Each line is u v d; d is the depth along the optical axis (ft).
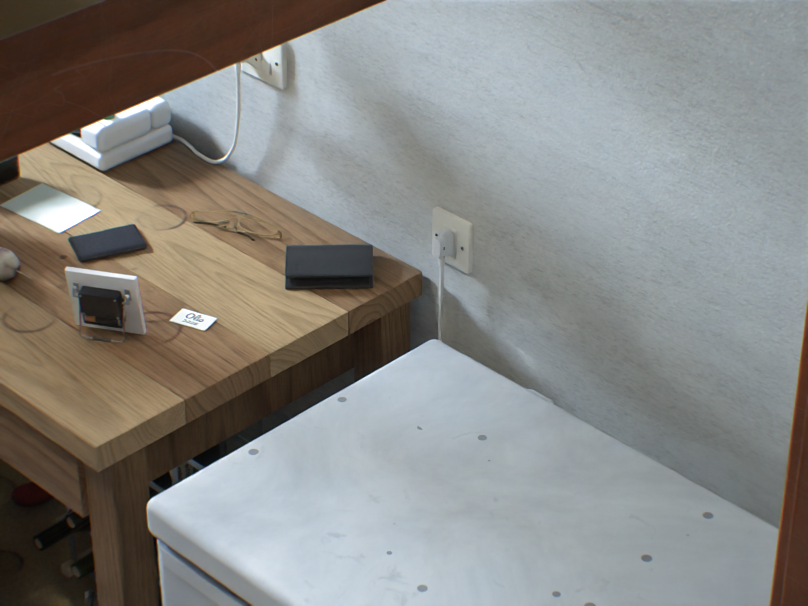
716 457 8.841
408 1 9.115
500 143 9.046
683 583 8.027
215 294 9.560
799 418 4.925
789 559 5.120
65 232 10.031
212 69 2.404
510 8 8.671
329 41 9.621
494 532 8.282
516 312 9.417
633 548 8.202
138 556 9.125
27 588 11.475
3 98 2.195
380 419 8.917
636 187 8.551
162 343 9.223
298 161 10.160
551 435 8.825
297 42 9.796
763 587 8.009
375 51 9.411
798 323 8.198
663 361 8.844
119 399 8.865
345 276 9.577
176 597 8.598
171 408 8.826
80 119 2.285
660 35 8.126
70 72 2.248
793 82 7.740
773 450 8.577
